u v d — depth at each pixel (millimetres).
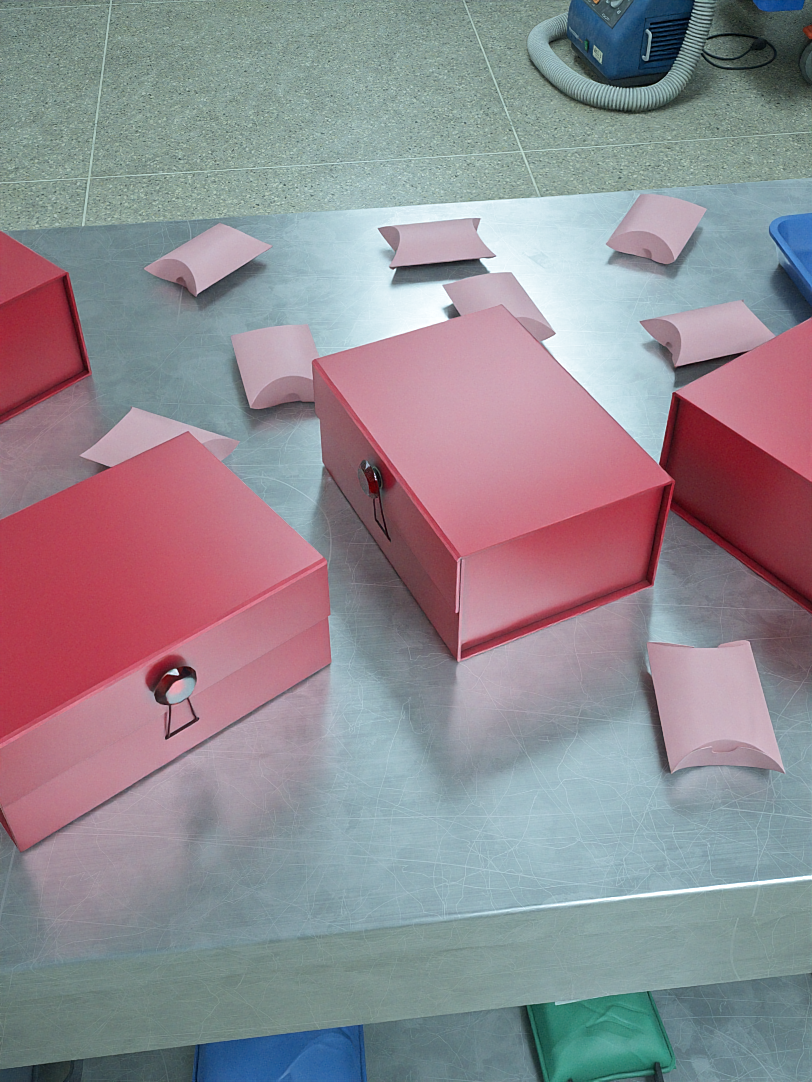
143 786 759
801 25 3726
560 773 763
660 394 1035
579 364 1066
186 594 732
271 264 1183
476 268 1176
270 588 735
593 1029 1219
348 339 1095
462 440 833
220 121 3311
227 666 747
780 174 3082
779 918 784
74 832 736
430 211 1253
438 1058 1245
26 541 765
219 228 1180
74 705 677
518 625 842
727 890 709
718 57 3559
